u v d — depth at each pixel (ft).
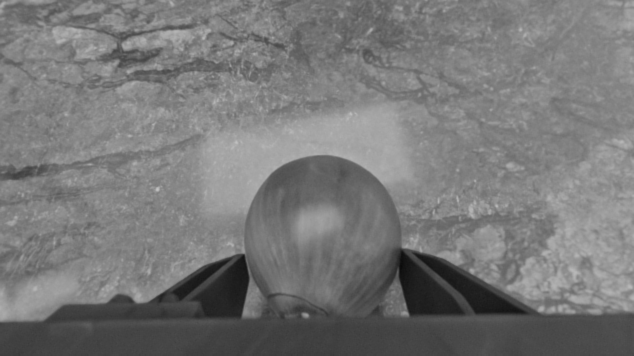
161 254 0.472
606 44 0.541
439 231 0.462
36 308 0.457
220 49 0.578
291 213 0.249
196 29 0.594
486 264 0.445
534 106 0.513
